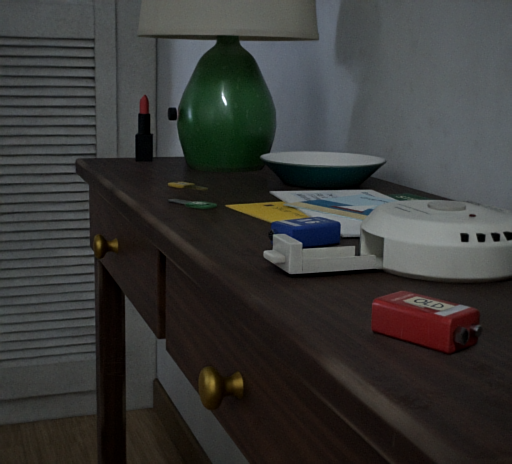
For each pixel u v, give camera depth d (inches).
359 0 41.52
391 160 39.22
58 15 78.16
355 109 42.49
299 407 16.83
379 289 19.41
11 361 83.45
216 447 69.31
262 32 36.17
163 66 80.53
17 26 77.17
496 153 31.58
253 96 38.99
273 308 17.72
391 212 21.31
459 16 33.45
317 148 47.17
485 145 32.21
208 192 33.39
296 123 49.90
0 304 81.72
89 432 83.74
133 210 30.08
